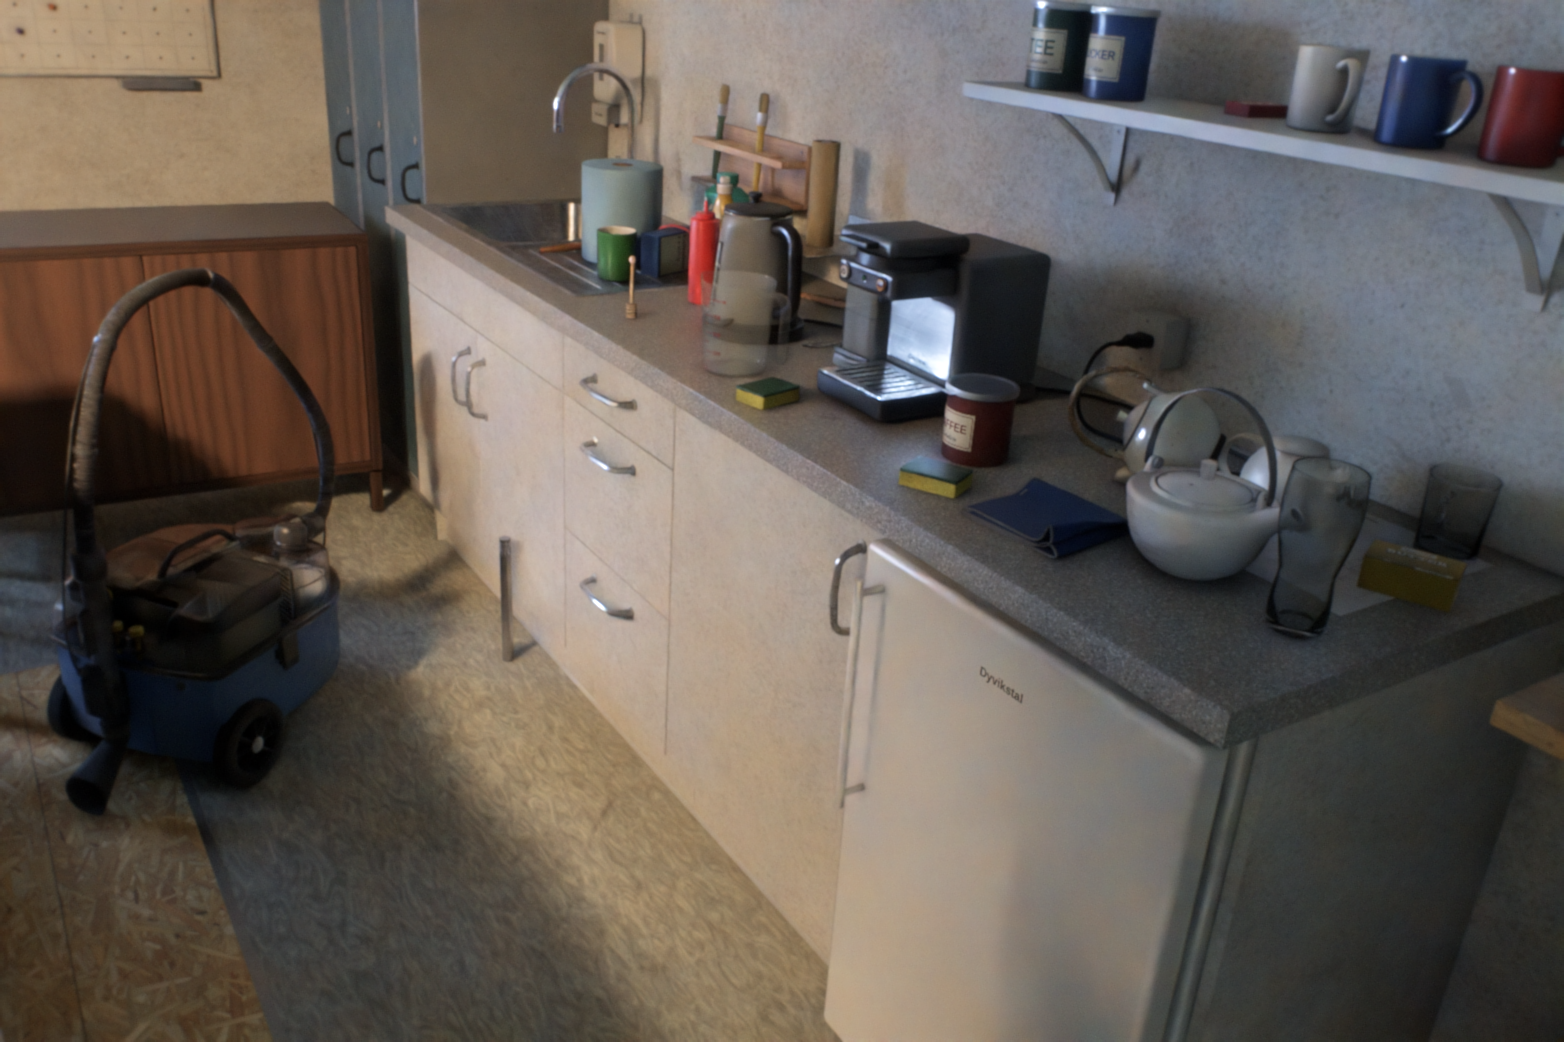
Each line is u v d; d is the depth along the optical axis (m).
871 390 1.909
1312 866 1.404
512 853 2.348
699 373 2.060
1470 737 1.503
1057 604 1.383
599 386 2.364
